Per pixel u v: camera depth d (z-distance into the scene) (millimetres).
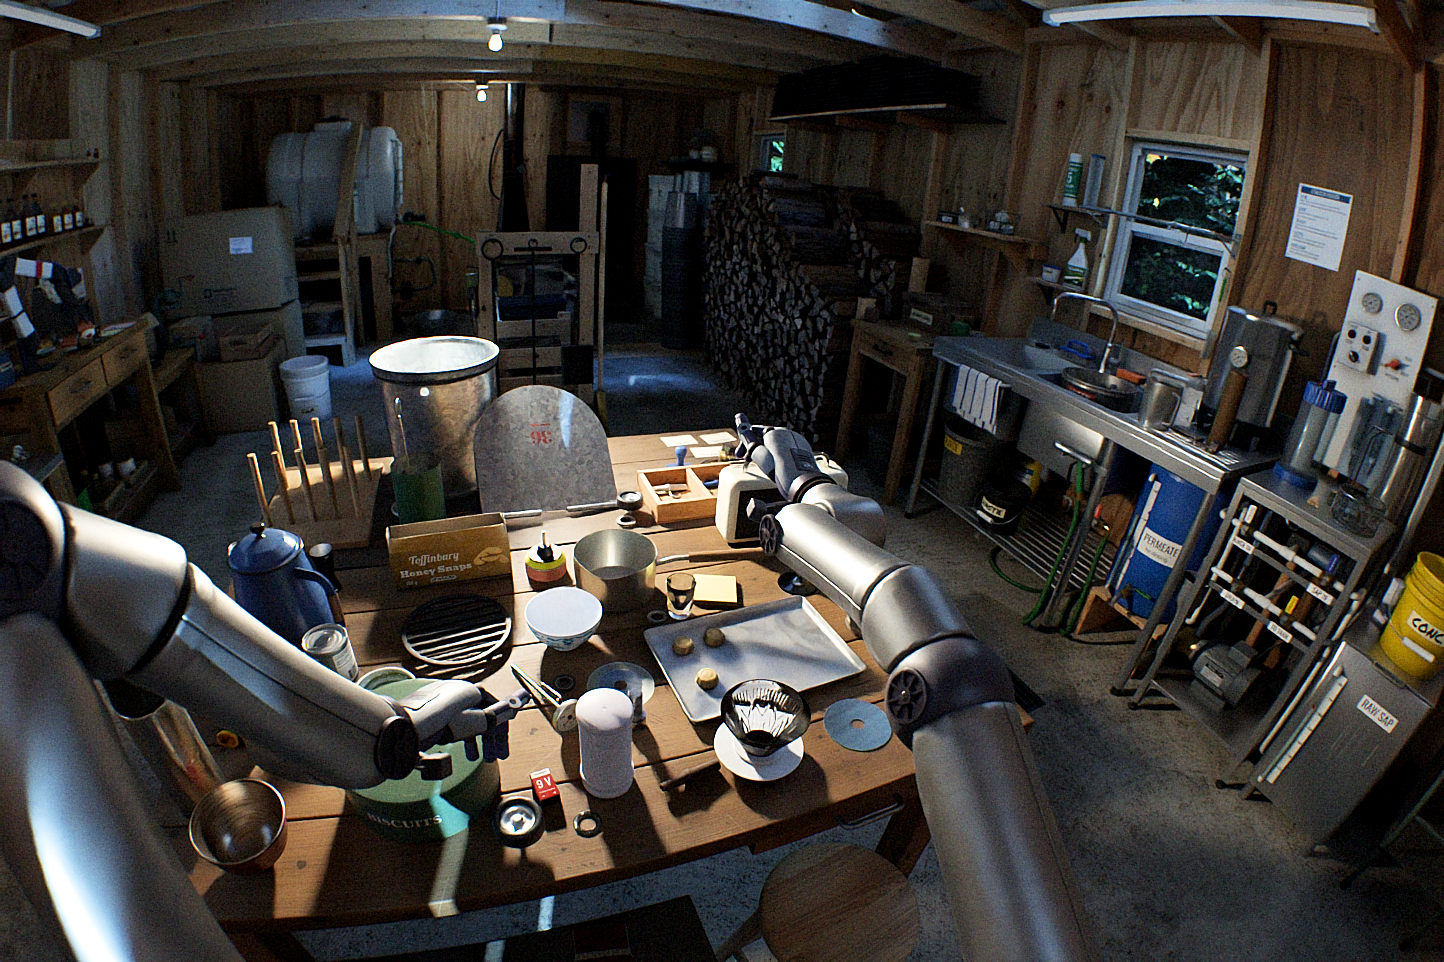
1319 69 1344
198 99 3736
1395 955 740
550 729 804
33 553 163
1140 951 1048
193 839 482
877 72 3113
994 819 331
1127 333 2398
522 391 1420
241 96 4471
